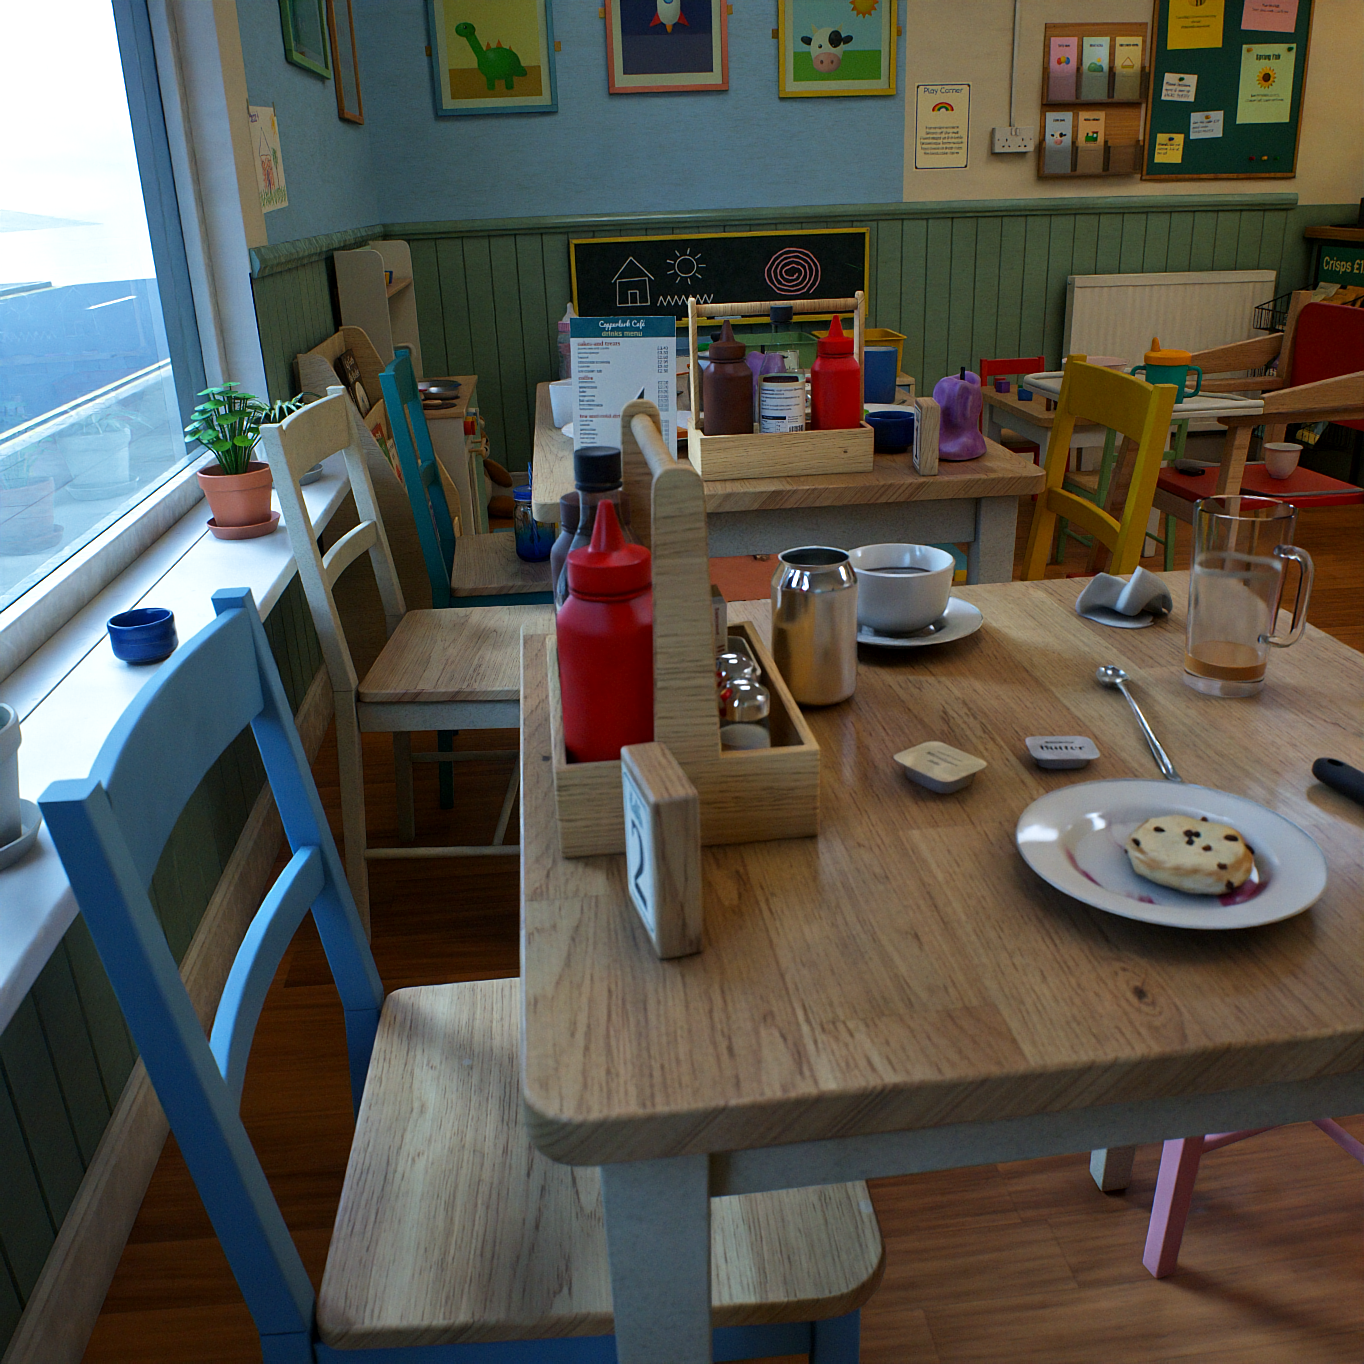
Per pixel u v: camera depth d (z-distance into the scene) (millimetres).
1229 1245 1366
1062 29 4330
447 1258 836
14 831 1020
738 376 1648
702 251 4484
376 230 4166
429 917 2067
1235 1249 1360
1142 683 972
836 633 921
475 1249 843
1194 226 4640
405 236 4374
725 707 748
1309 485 2277
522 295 4499
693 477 673
